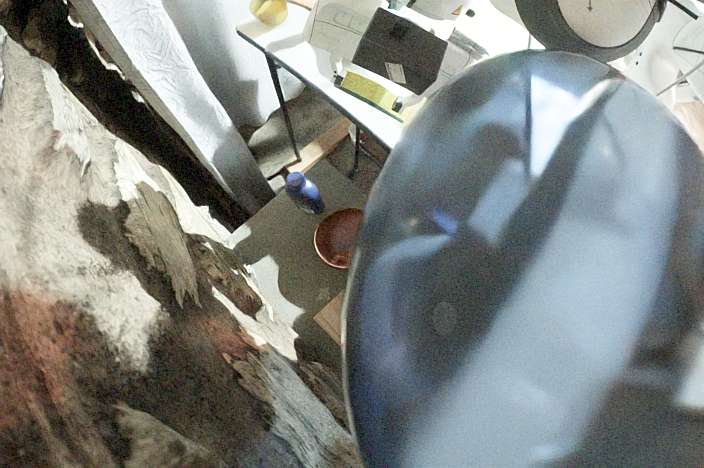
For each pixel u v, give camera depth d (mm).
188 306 234
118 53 254
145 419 81
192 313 233
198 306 257
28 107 121
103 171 243
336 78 319
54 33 217
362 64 206
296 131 1372
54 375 61
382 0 237
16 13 120
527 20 129
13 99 107
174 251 250
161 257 214
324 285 587
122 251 181
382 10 181
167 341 149
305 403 264
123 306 130
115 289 132
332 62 299
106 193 217
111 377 95
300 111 1409
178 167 681
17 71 115
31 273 76
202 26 706
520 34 570
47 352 65
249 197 940
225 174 744
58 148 137
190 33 714
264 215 630
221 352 227
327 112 1406
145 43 325
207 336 228
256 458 130
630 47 98
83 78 278
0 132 88
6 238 69
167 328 158
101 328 106
